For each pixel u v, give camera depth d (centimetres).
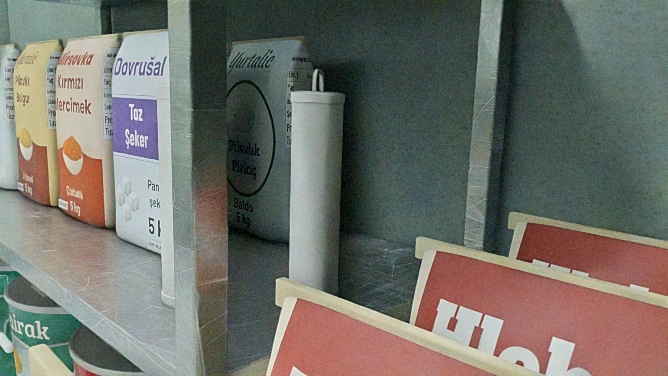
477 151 78.2
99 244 88.5
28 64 112.8
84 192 98.9
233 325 60.0
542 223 64.8
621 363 39.6
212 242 46.5
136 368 82.2
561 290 44.5
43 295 108.9
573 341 42.1
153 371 53.8
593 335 41.5
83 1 148.9
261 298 67.9
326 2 102.2
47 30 202.6
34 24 211.5
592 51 70.4
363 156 99.9
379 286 73.3
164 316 61.8
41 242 88.6
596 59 70.2
